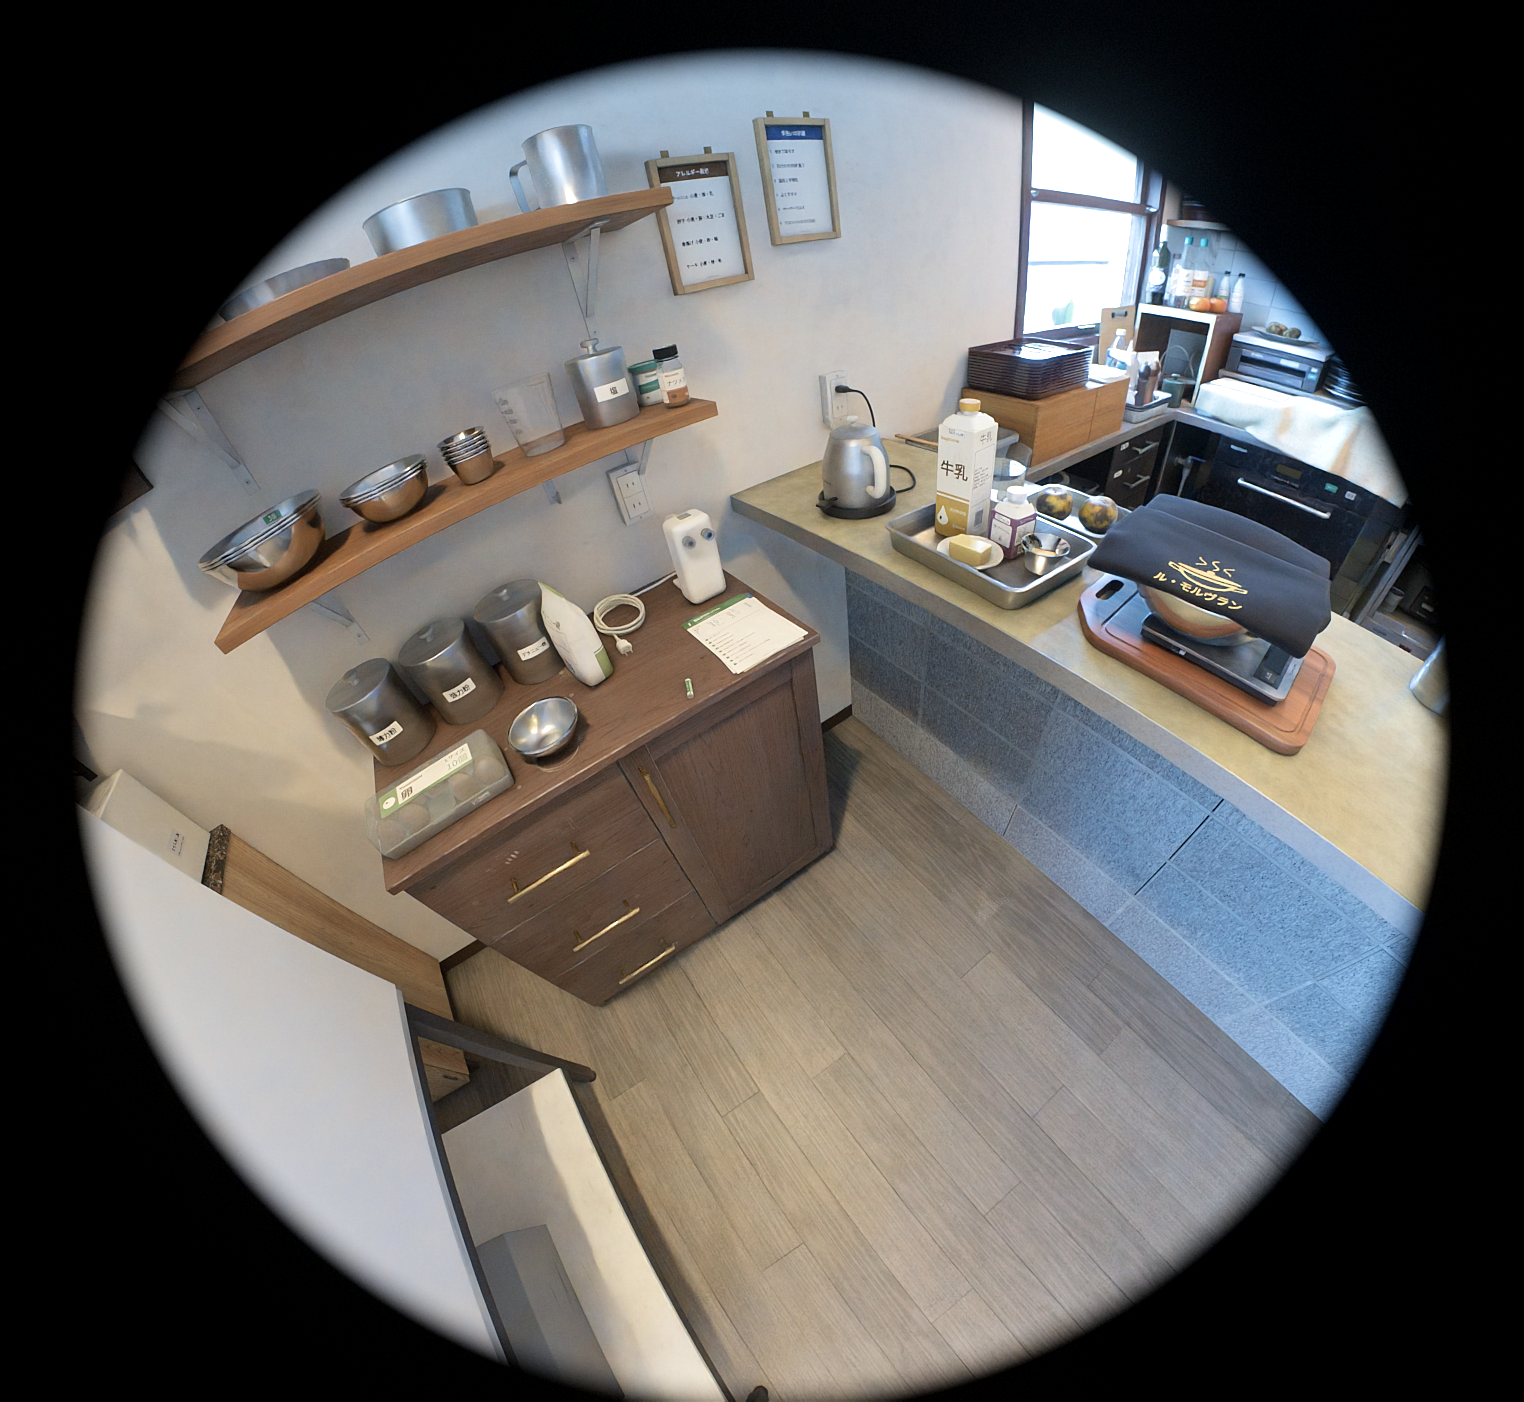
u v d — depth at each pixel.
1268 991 0.857
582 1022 1.344
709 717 0.919
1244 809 0.482
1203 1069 0.979
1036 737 1.187
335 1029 0.502
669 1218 0.984
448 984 1.461
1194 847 0.909
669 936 1.298
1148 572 0.512
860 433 0.882
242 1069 0.347
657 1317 0.702
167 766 0.721
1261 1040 0.916
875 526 0.945
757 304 0.906
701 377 0.945
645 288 0.783
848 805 1.710
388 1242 0.361
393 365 0.645
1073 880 1.319
